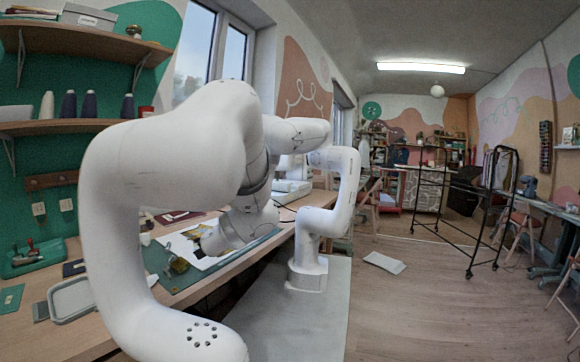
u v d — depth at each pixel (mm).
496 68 1901
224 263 461
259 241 602
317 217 551
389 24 1935
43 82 261
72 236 434
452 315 891
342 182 522
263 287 605
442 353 633
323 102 2647
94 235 120
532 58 984
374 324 988
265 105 1602
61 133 368
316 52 2273
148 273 368
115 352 179
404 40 2229
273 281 642
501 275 1102
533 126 1336
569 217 513
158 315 149
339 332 412
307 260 595
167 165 106
